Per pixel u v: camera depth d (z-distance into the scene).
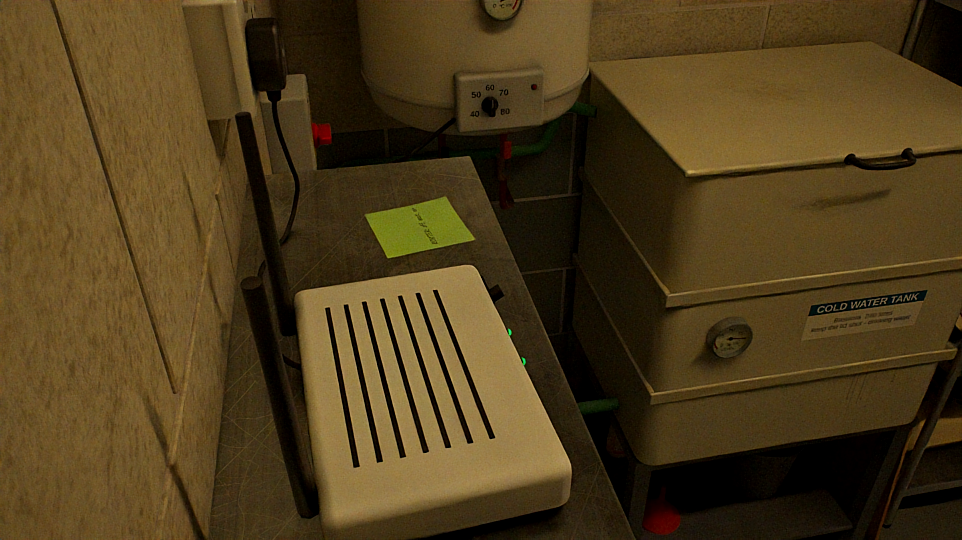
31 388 0.214
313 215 0.680
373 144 1.771
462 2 1.200
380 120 1.743
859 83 1.613
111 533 0.263
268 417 0.475
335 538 0.374
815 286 1.492
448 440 0.407
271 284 0.490
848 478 2.201
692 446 1.695
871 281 1.524
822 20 1.828
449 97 1.290
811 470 2.217
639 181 1.510
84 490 0.244
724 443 1.712
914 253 1.505
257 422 0.472
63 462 0.230
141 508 0.299
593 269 1.867
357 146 1.766
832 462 2.271
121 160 0.327
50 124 0.251
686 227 1.365
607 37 1.743
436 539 0.402
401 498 0.378
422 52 1.261
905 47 1.894
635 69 1.687
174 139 0.437
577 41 1.330
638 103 1.527
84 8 0.302
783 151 1.345
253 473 0.439
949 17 1.894
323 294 0.517
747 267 1.437
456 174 0.744
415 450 0.402
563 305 2.156
